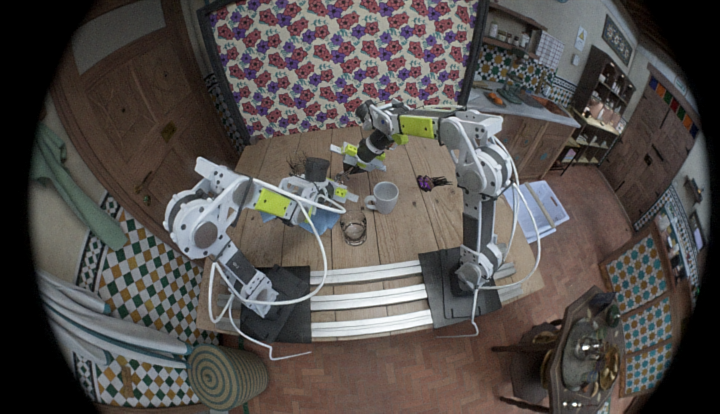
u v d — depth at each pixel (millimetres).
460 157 301
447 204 756
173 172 875
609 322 382
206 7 380
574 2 558
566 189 1882
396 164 888
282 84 815
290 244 663
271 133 1026
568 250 1396
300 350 1075
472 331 1119
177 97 835
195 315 862
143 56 428
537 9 820
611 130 1489
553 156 1635
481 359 987
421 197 778
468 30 658
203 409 500
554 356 429
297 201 410
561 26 865
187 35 710
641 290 537
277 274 543
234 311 510
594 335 404
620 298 806
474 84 1373
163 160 781
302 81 824
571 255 1360
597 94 1239
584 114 1470
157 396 272
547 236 1513
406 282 585
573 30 839
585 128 1756
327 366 1019
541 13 839
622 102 1231
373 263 624
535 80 1448
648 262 522
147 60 472
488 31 1122
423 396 879
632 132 1211
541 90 1536
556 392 320
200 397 485
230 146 1563
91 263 231
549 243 1466
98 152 297
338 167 881
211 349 684
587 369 316
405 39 711
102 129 298
